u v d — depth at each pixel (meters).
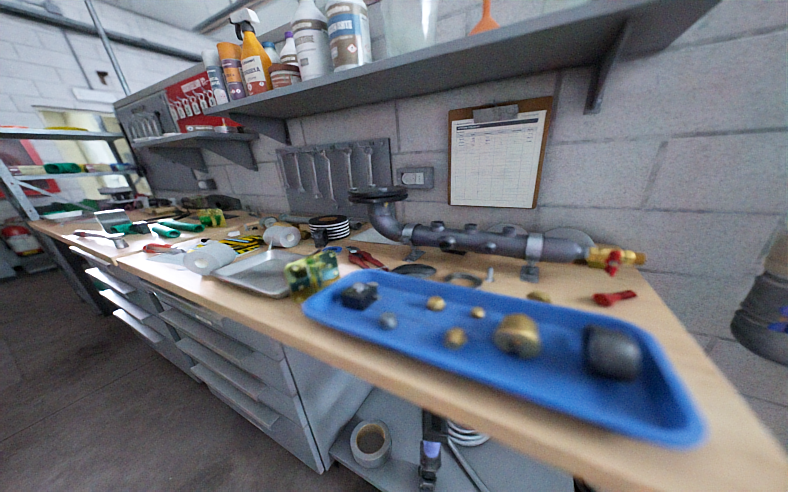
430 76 0.554
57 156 2.703
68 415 0.997
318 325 0.373
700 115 0.479
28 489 0.766
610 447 0.202
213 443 0.867
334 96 0.679
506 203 0.679
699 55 0.453
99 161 4.766
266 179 1.176
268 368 0.557
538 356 0.293
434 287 0.424
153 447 0.865
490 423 0.232
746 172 0.479
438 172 0.768
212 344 0.587
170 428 0.925
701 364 0.273
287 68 0.639
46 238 1.473
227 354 0.554
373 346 0.325
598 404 0.234
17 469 0.821
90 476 0.791
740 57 0.433
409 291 0.447
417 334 0.340
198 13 3.136
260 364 0.572
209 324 0.638
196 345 0.754
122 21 2.974
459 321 0.362
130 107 1.506
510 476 0.624
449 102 0.678
